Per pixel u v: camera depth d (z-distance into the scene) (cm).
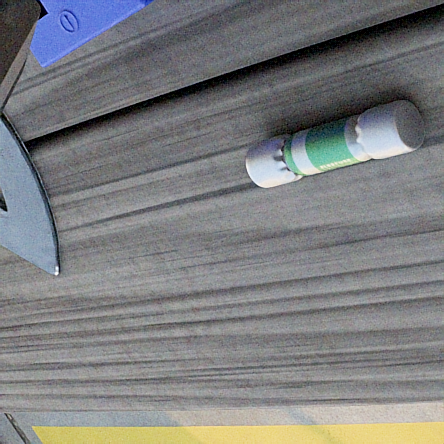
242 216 34.0
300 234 33.0
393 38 27.3
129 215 37.2
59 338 44.2
